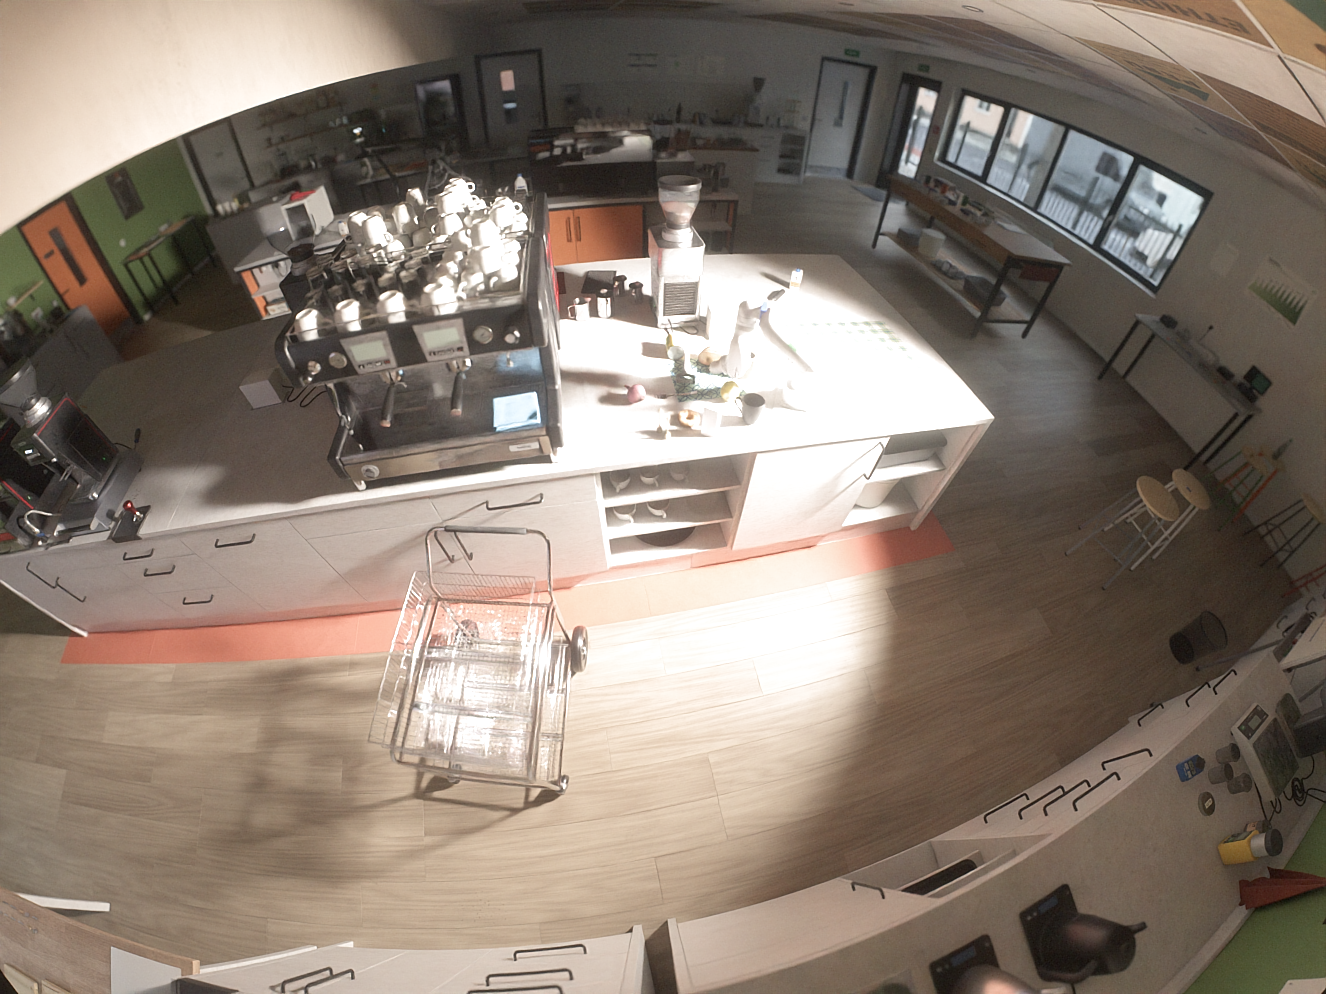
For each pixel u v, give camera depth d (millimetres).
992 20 1488
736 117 6416
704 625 2161
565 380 1881
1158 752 970
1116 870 734
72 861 956
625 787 1684
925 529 2550
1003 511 2651
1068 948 571
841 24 3611
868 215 6252
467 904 1338
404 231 1435
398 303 1119
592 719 1860
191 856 1204
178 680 1709
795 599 2258
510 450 1467
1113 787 935
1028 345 4073
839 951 719
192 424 1690
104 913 875
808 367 1549
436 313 1151
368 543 1648
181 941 950
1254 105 742
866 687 1965
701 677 1998
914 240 4869
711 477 1924
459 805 1583
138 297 4162
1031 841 938
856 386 1928
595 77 5755
